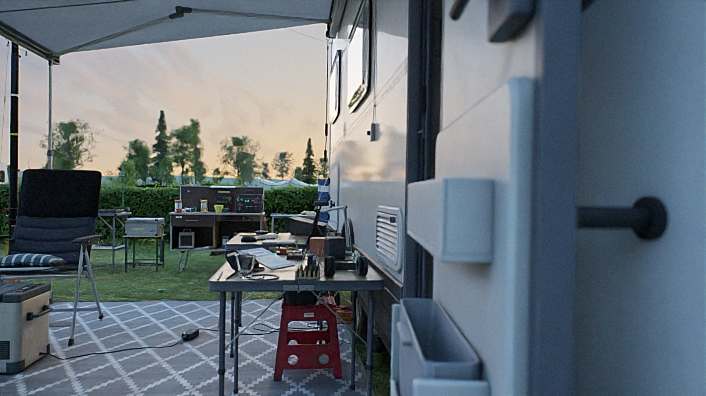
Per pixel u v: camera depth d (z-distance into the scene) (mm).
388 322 1827
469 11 741
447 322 737
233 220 5916
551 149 432
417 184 736
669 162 497
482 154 567
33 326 2725
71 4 3308
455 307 711
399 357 878
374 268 2182
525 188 455
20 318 2602
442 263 830
